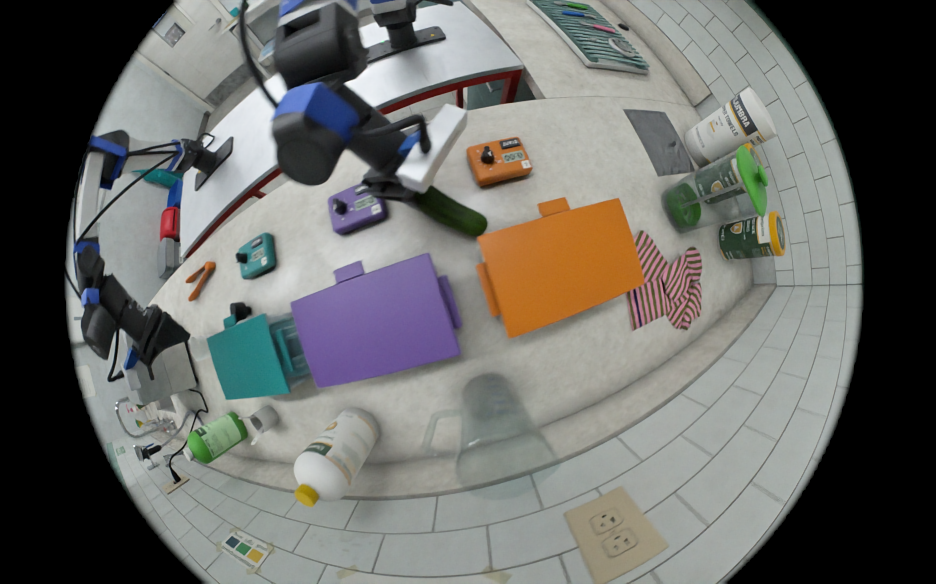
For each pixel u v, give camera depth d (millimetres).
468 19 391
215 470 276
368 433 338
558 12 377
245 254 358
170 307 388
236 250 393
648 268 390
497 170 367
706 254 394
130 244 527
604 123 401
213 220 381
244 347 282
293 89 124
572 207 395
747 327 289
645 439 242
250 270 362
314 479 198
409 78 384
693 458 153
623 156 399
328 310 284
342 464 240
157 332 148
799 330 127
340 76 149
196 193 379
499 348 389
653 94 406
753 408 133
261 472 320
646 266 390
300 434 382
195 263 392
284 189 397
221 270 392
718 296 391
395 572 131
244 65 1124
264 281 391
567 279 285
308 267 392
